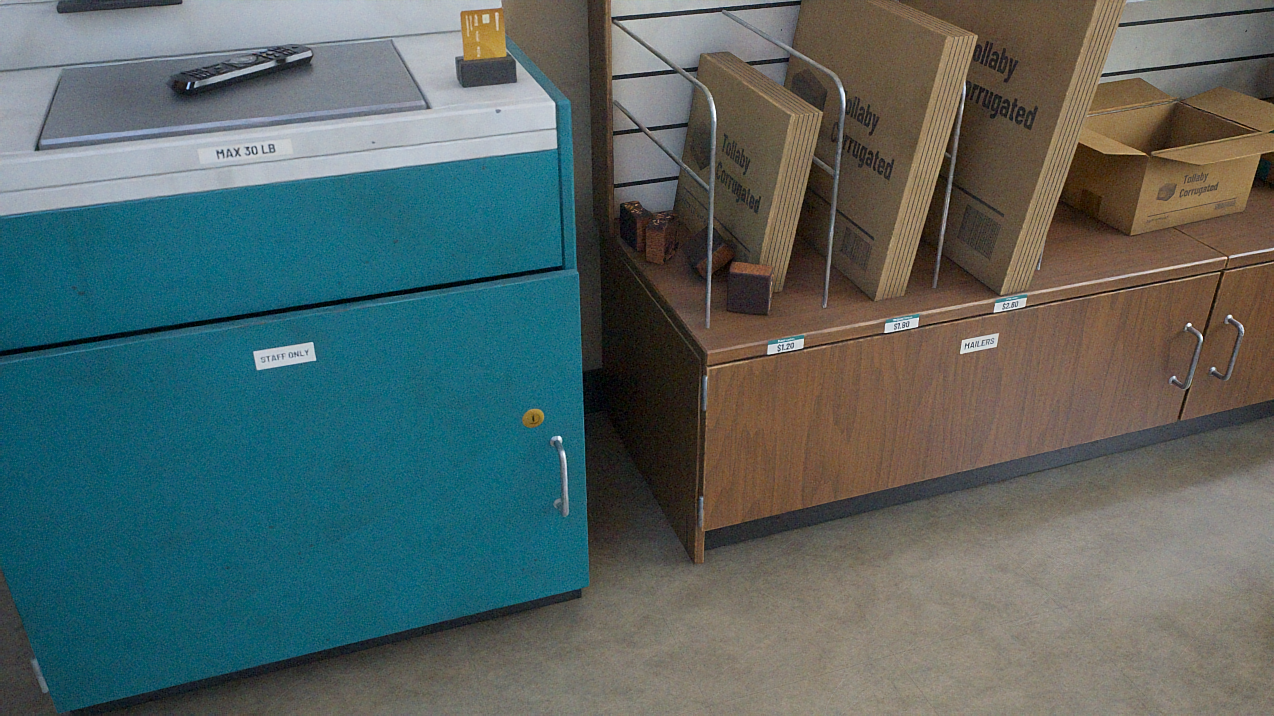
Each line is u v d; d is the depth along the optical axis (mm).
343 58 1461
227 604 1496
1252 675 1646
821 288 1798
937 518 1965
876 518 1965
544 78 1409
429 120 1286
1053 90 1645
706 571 1846
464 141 1313
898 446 1855
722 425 1703
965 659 1675
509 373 1467
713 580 1827
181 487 1387
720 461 1738
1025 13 1696
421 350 1407
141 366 1294
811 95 1917
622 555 1881
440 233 1359
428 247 1363
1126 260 1885
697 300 1763
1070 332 1860
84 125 1231
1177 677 1643
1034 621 1744
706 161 1913
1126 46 2243
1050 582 1821
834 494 1859
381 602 1582
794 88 1972
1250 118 2042
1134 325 1904
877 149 1733
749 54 1974
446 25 1595
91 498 1354
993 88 1770
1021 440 1951
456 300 1389
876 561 1867
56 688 1470
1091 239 1959
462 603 1634
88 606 1426
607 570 1849
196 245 1266
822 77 1881
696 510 1799
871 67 1742
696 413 1711
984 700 1606
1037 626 1735
